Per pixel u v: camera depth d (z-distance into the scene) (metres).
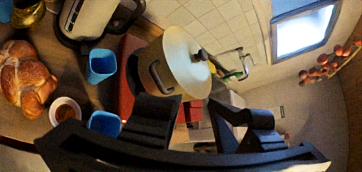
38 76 0.146
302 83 0.595
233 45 0.672
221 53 0.755
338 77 0.622
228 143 0.088
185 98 0.287
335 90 0.656
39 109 0.145
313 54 0.678
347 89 0.441
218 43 0.658
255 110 0.062
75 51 0.273
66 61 0.248
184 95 0.272
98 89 0.307
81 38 0.252
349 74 0.379
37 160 0.173
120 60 0.325
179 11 0.449
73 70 0.261
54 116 0.176
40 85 0.156
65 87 0.235
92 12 0.199
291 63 0.880
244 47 0.687
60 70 0.231
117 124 0.236
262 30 0.522
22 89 0.121
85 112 0.261
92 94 0.289
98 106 0.294
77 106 0.208
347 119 0.417
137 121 0.055
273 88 1.394
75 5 0.169
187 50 0.285
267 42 0.627
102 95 0.311
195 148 1.737
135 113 0.060
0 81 0.070
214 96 1.126
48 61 0.206
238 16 0.460
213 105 0.118
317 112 0.843
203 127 0.562
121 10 0.397
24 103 0.114
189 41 0.313
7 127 0.086
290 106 1.166
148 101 0.062
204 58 0.284
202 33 0.581
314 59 0.761
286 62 0.865
